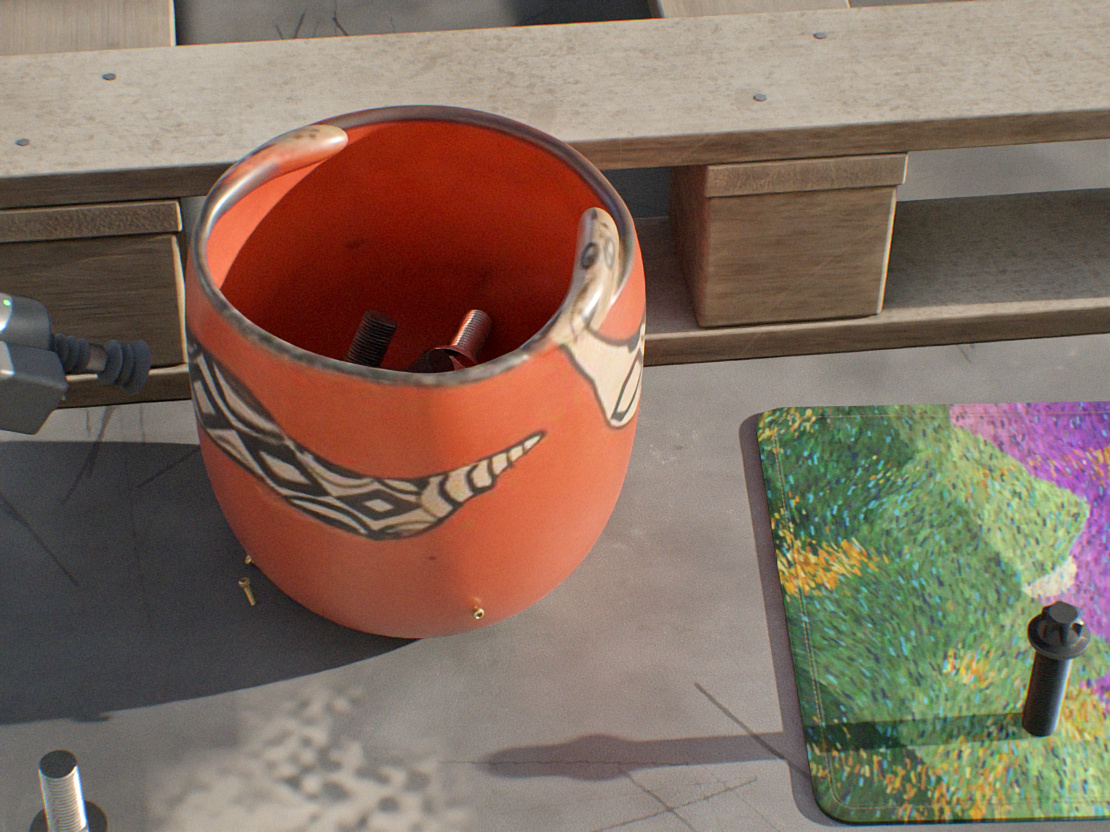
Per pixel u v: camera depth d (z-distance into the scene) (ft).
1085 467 4.122
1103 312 4.354
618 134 3.985
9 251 3.978
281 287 3.883
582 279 3.427
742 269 4.196
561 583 3.917
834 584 3.914
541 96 4.058
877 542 3.984
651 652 3.813
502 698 3.739
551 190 3.788
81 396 4.181
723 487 4.084
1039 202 4.559
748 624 3.860
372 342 3.634
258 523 3.592
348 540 3.510
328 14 5.088
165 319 4.107
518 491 3.481
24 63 4.100
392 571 3.541
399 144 3.810
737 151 4.027
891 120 4.030
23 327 3.534
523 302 3.959
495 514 3.491
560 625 3.851
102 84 4.060
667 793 3.611
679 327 4.279
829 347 4.325
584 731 3.694
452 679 3.765
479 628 3.744
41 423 3.536
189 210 4.601
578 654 3.807
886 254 4.217
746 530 4.012
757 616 3.873
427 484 3.421
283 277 3.876
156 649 3.799
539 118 4.013
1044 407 4.230
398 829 3.551
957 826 3.576
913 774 3.634
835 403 4.241
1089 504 4.058
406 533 3.484
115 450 4.122
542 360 3.381
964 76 4.123
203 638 3.817
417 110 3.769
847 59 4.153
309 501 3.484
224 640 3.815
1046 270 4.413
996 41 4.201
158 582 3.902
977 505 4.051
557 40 4.178
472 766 3.641
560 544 3.620
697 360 4.305
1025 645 3.826
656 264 4.405
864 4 5.152
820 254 4.197
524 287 3.943
